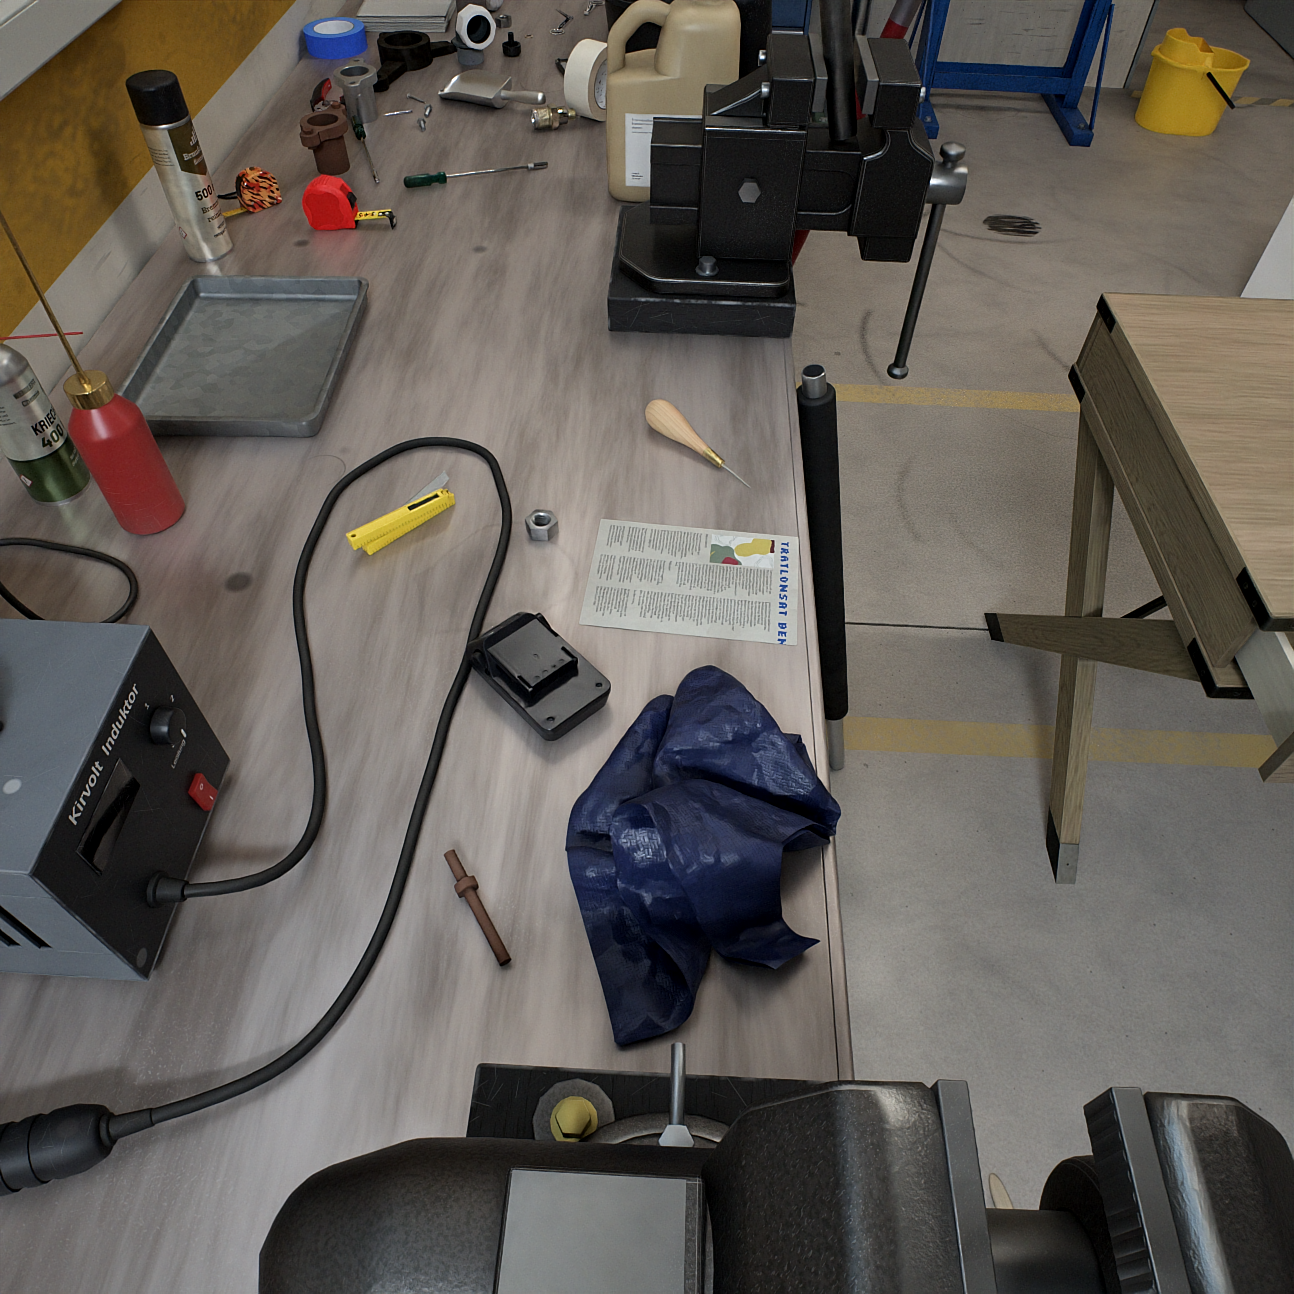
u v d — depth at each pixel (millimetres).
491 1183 433
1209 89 3592
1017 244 3144
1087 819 1773
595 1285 395
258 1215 598
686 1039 673
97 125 1215
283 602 929
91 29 1189
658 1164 449
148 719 665
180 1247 586
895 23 1408
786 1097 412
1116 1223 378
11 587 936
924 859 1717
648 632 912
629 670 882
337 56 1820
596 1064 661
